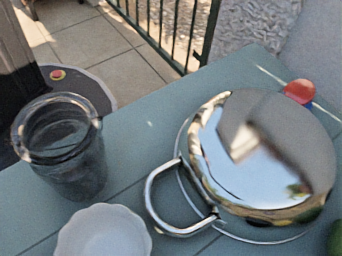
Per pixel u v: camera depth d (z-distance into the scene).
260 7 0.579
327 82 0.544
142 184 0.383
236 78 0.503
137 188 0.379
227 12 0.670
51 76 0.856
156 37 1.362
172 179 0.389
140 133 0.427
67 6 1.475
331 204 0.380
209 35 0.836
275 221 0.315
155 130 0.432
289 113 0.386
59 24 1.385
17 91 0.726
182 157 0.375
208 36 0.843
